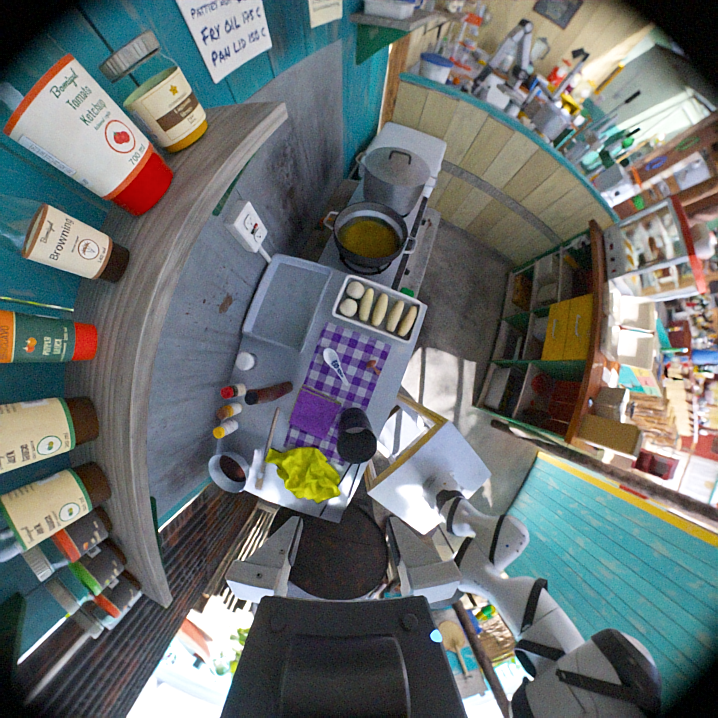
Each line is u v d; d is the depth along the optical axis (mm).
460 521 400
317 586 418
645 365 383
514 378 1391
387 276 668
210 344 429
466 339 1482
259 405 597
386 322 573
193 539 505
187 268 266
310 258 738
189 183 100
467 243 1419
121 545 126
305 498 625
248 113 93
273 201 394
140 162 58
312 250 736
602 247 501
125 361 110
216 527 716
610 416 484
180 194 100
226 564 845
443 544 1643
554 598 601
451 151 727
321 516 632
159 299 115
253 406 596
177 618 331
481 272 1442
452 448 623
